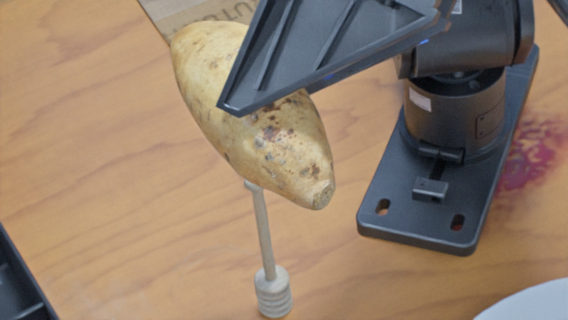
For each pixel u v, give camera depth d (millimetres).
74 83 859
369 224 722
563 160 754
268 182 505
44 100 850
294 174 497
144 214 763
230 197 765
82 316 711
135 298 716
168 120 821
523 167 754
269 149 497
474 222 713
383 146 780
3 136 829
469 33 656
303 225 742
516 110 774
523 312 652
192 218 756
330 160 506
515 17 672
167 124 818
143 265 734
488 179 736
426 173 745
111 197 776
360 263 716
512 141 769
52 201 780
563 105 788
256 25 480
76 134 822
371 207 731
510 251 708
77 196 781
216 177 778
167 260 734
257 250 732
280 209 753
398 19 481
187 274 725
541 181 744
